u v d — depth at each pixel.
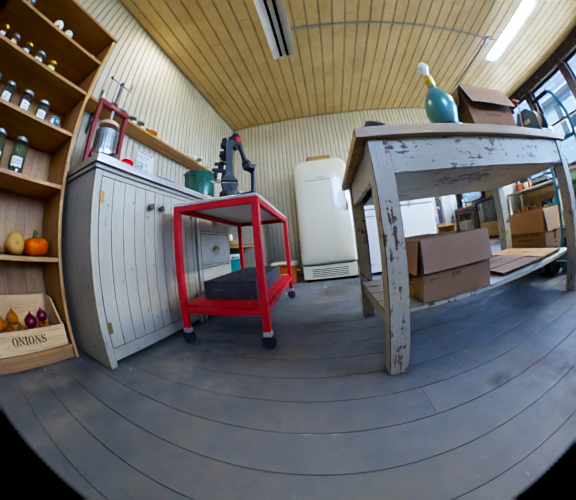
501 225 1.093
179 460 0.190
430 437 0.226
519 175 0.762
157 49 1.521
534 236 0.870
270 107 3.111
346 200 2.440
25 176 0.353
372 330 0.924
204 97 2.598
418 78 2.469
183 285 0.927
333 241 2.448
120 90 0.922
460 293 0.600
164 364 0.630
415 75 2.413
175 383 0.514
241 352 0.815
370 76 2.513
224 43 1.768
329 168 2.584
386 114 3.292
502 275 0.609
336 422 0.364
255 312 0.877
